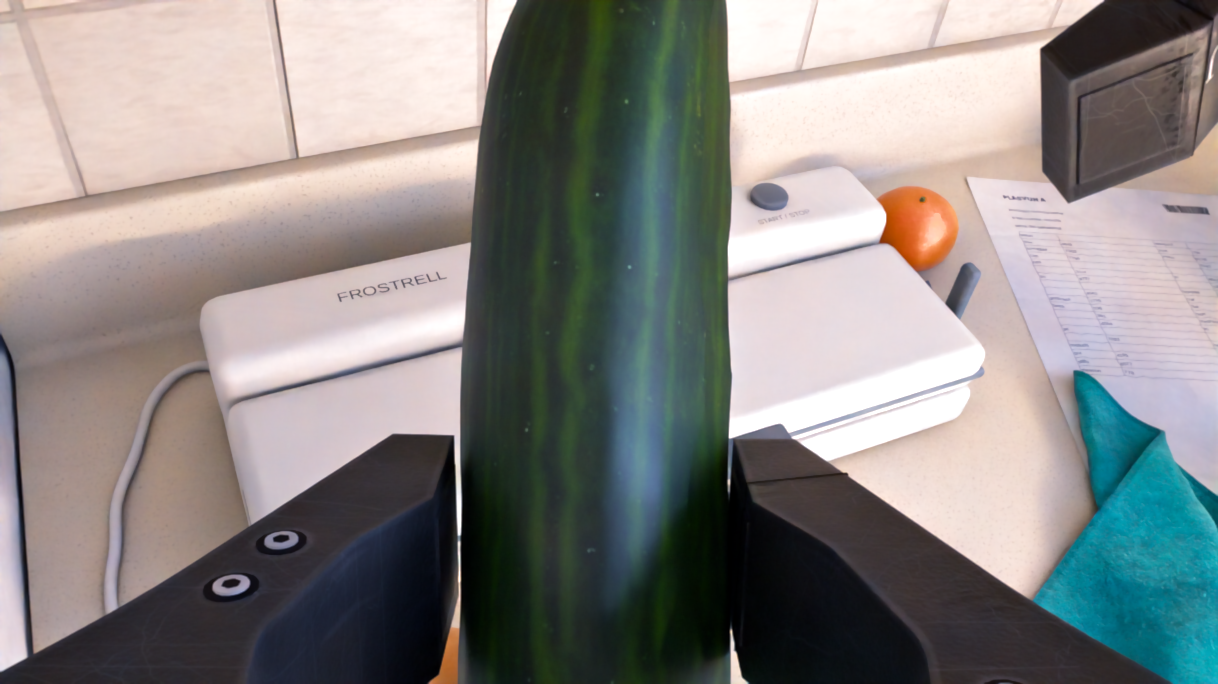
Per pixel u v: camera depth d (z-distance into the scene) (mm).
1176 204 774
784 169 727
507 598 126
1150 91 148
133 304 579
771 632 126
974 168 784
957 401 576
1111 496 559
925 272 693
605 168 134
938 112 753
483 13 560
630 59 138
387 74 562
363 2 527
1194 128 156
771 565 124
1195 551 529
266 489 449
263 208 572
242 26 509
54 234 530
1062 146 156
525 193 136
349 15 529
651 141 137
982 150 800
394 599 122
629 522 126
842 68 696
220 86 527
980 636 98
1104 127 152
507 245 137
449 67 575
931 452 583
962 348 550
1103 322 673
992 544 542
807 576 119
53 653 92
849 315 560
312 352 492
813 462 137
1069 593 522
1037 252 718
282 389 497
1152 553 531
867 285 579
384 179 592
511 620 125
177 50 504
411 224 623
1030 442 595
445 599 135
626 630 123
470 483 138
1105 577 525
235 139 551
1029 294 686
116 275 562
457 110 597
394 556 121
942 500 560
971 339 556
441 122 599
